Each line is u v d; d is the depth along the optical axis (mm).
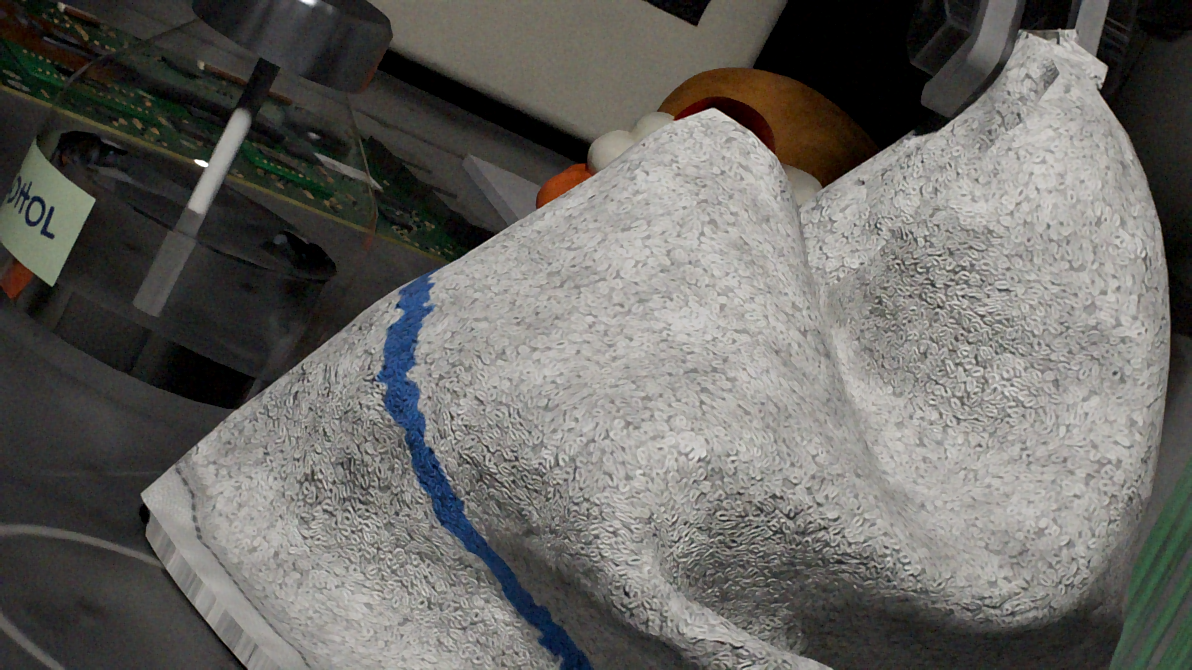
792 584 549
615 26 1147
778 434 540
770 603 552
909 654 566
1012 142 576
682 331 551
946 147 613
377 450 563
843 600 552
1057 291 570
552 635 553
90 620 530
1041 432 569
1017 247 570
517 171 1100
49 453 597
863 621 557
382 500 563
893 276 582
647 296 557
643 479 528
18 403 615
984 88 615
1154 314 576
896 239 582
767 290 563
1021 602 557
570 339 550
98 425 626
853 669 572
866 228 618
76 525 569
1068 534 560
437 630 563
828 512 540
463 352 557
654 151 583
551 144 1185
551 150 1173
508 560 549
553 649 554
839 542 542
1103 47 626
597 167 813
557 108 1152
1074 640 582
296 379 588
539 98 1150
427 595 562
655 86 1156
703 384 541
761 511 537
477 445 546
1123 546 574
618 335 550
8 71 862
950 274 573
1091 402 568
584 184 590
